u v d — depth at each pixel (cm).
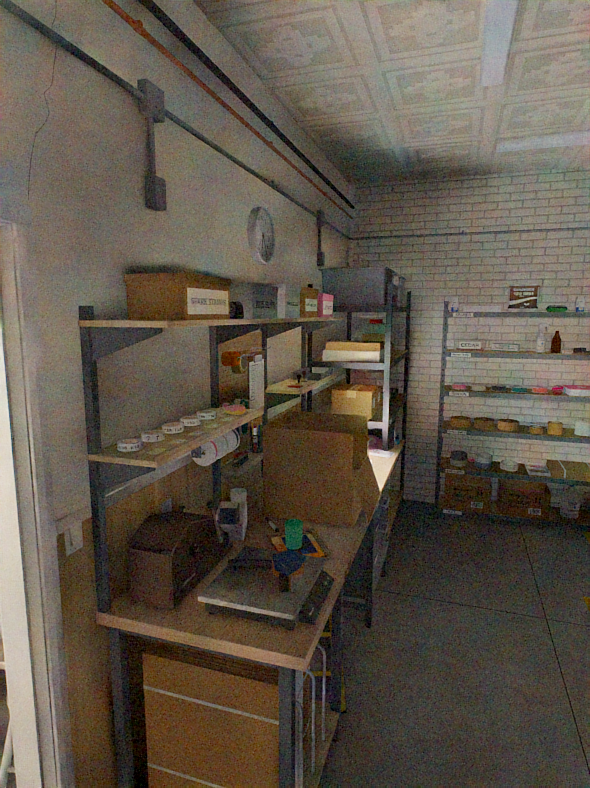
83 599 152.7
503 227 437.7
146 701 171.0
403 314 474.8
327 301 306.8
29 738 146.8
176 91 187.6
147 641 186.9
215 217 221.9
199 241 209.5
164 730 170.4
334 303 361.6
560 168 415.0
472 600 324.7
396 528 433.6
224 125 225.7
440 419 441.4
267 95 271.4
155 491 187.0
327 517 224.0
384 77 258.2
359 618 305.2
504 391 432.2
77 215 142.9
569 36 219.1
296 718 172.9
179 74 189.0
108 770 168.6
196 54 192.4
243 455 244.9
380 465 313.3
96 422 149.6
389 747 214.4
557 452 450.9
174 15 183.9
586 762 207.4
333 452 218.7
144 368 177.2
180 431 178.4
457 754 211.1
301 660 137.8
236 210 241.9
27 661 140.6
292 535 196.8
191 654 167.8
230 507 224.5
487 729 223.8
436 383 474.6
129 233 165.5
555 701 240.1
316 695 243.5
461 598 327.0
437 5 197.2
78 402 147.0
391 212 464.6
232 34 217.5
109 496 161.4
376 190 466.0
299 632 148.8
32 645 140.8
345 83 265.3
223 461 238.9
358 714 232.0
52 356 136.7
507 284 443.3
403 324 476.3
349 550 200.5
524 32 215.7
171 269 190.4
